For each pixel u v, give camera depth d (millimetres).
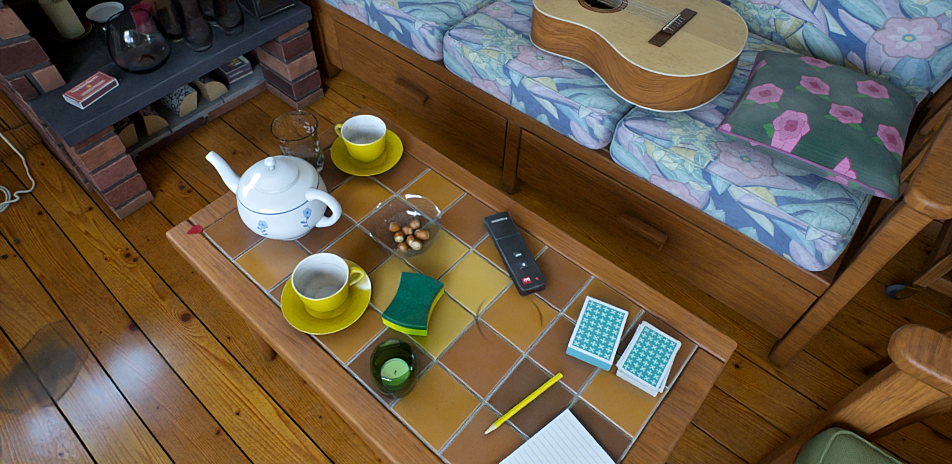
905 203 891
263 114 1816
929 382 683
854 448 781
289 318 817
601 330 809
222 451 1144
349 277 873
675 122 1186
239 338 1310
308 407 1210
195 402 1208
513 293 872
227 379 1245
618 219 1340
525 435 735
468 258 913
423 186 1013
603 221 1420
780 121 1051
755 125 1066
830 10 1321
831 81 1109
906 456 1166
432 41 1445
